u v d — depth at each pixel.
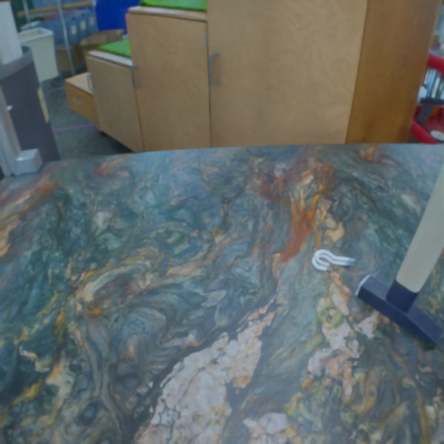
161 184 0.631
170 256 0.499
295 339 0.396
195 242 0.519
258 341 0.396
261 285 0.457
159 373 0.368
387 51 0.907
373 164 0.672
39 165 0.690
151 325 0.415
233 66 1.152
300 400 0.341
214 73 1.239
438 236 0.310
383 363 0.365
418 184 0.621
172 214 0.567
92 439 0.311
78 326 0.413
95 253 0.506
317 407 0.334
